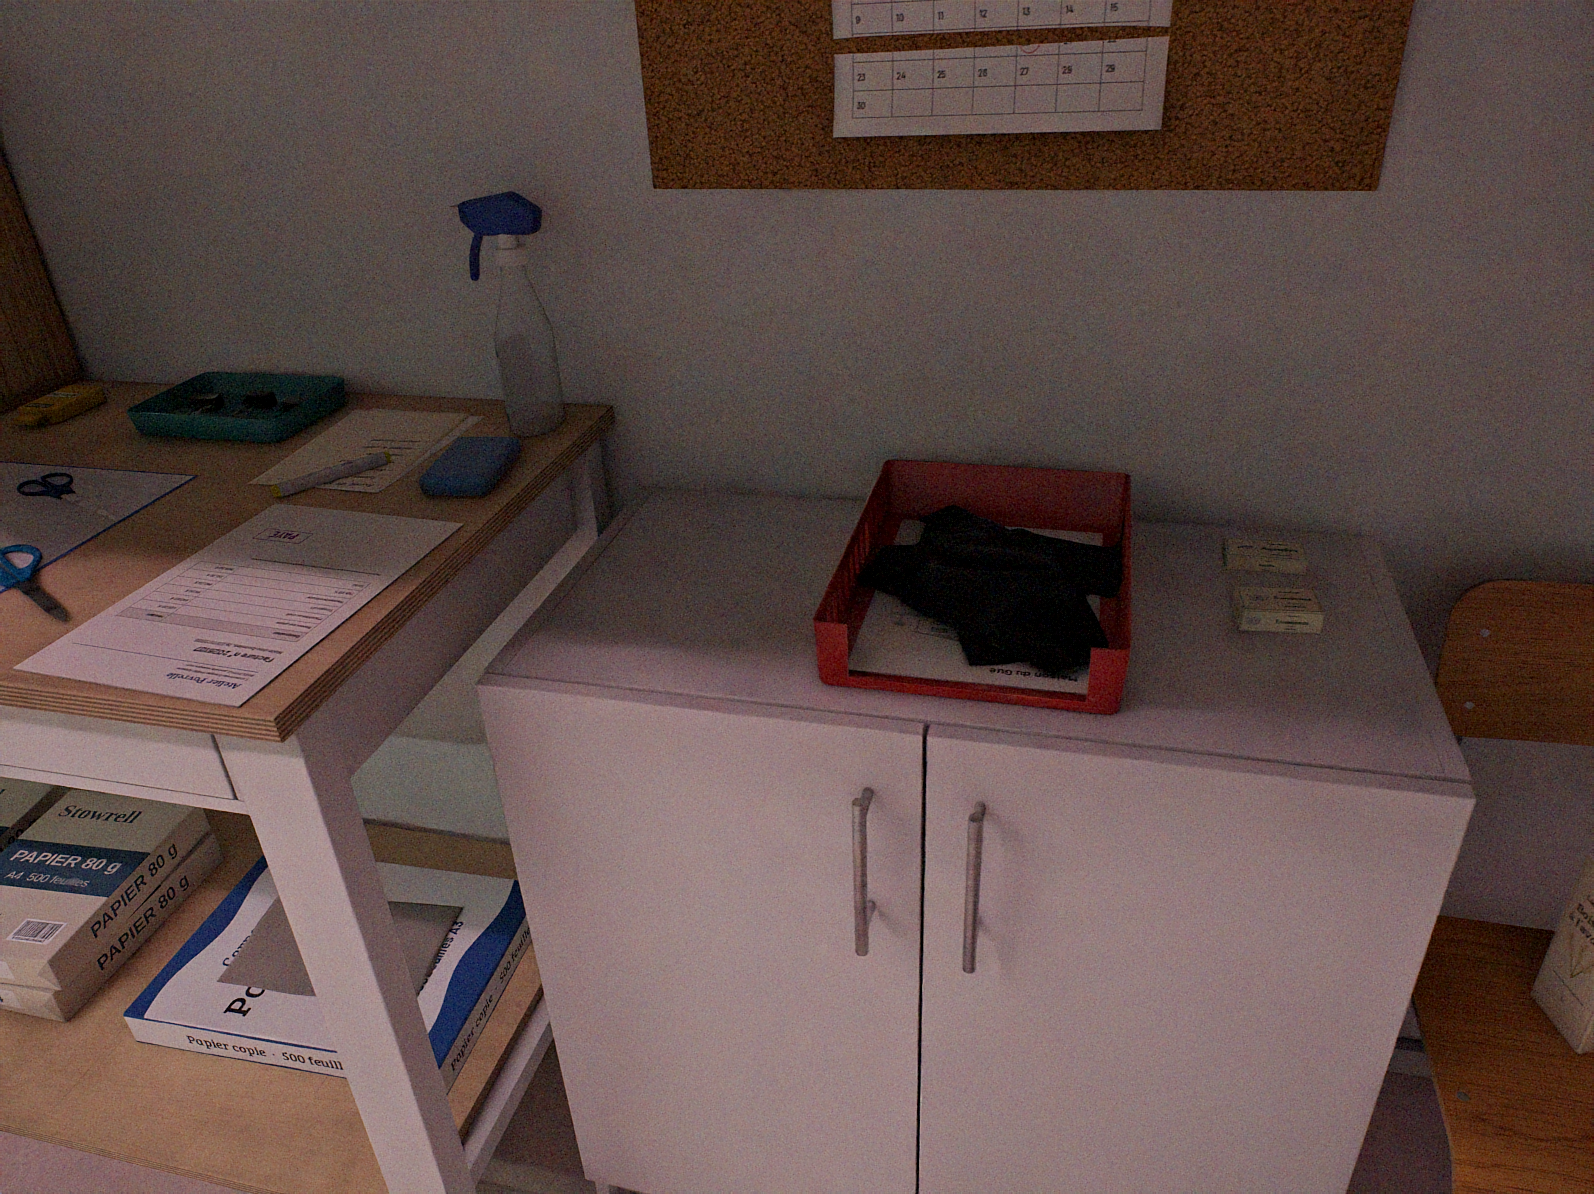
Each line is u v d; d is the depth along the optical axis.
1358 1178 1.400
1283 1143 1.034
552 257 1.245
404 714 1.007
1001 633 0.985
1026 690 0.944
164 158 1.302
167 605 0.932
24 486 1.169
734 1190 1.289
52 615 0.921
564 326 1.283
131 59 1.251
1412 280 1.047
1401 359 1.083
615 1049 1.212
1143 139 1.024
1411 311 1.060
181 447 1.249
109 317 1.433
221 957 1.434
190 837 1.609
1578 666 1.083
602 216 1.208
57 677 0.847
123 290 1.407
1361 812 0.842
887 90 1.053
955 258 1.139
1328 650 0.983
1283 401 1.129
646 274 1.228
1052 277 1.125
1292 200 1.039
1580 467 1.091
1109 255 1.101
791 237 1.169
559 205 1.214
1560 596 1.066
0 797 1.652
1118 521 1.188
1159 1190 1.109
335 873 0.897
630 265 1.227
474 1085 1.316
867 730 0.918
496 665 1.021
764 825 0.997
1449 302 1.048
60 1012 1.409
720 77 1.088
